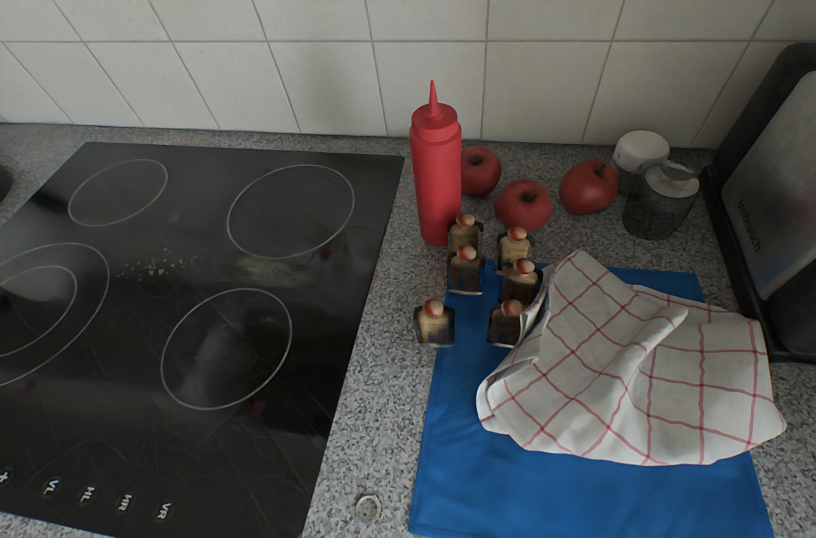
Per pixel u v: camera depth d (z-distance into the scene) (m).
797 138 0.363
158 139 0.698
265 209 0.569
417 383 0.410
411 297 0.471
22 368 0.451
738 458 0.349
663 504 0.333
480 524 0.336
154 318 0.477
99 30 0.579
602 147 0.596
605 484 0.345
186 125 0.699
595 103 0.546
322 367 0.424
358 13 0.502
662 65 0.493
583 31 0.477
